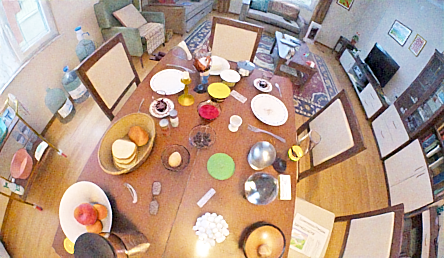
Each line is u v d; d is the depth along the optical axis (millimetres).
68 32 1181
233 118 668
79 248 172
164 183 519
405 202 844
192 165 572
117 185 485
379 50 1823
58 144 1214
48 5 758
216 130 672
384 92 1907
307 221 703
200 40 2619
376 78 1954
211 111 693
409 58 1199
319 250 593
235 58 1236
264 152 524
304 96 2070
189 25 2666
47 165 1055
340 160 613
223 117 716
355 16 2560
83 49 1523
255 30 1041
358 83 2468
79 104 1548
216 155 598
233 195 523
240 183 551
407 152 1061
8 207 582
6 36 442
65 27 1107
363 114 2114
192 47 2440
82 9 1212
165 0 2270
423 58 868
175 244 404
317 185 1319
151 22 2014
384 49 1846
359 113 2104
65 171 1083
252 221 472
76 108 1509
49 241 653
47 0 711
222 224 404
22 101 848
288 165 610
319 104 2025
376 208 1133
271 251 365
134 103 705
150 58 2137
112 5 1439
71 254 288
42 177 969
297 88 2154
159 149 591
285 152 645
